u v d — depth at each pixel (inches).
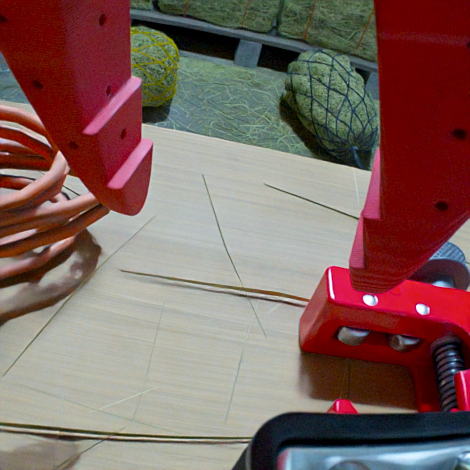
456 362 4.26
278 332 4.83
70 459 3.55
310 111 67.24
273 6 76.70
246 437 3.97
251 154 6.72
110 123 2.75
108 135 2.77
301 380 4.50
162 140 6.56
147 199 5.75
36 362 4.11
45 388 3.96
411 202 2.19
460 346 4.37
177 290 4.95
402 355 4.65
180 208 5.75
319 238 5.85
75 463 3.58
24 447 3.57
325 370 4.62
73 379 4.08
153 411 4.03
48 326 4.38
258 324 4.85
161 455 3.77
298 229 5.89
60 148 2.81
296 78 68.62
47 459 3.54
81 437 3.74
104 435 3.80
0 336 4.20
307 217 6.06
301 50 80.12
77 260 4.96
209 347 4.57
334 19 77.48
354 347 4.60
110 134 2.79
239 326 4.79
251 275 5.26
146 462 3.71
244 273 5.27
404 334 4.43
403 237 2.37
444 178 2.03
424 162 2.01
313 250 5.69
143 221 5.50
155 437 3.85
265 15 78.00
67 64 2.32
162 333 4.58
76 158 2.82
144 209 5.63
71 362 4.19
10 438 3.59
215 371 4.41
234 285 5.13
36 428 3.67
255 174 6.44
